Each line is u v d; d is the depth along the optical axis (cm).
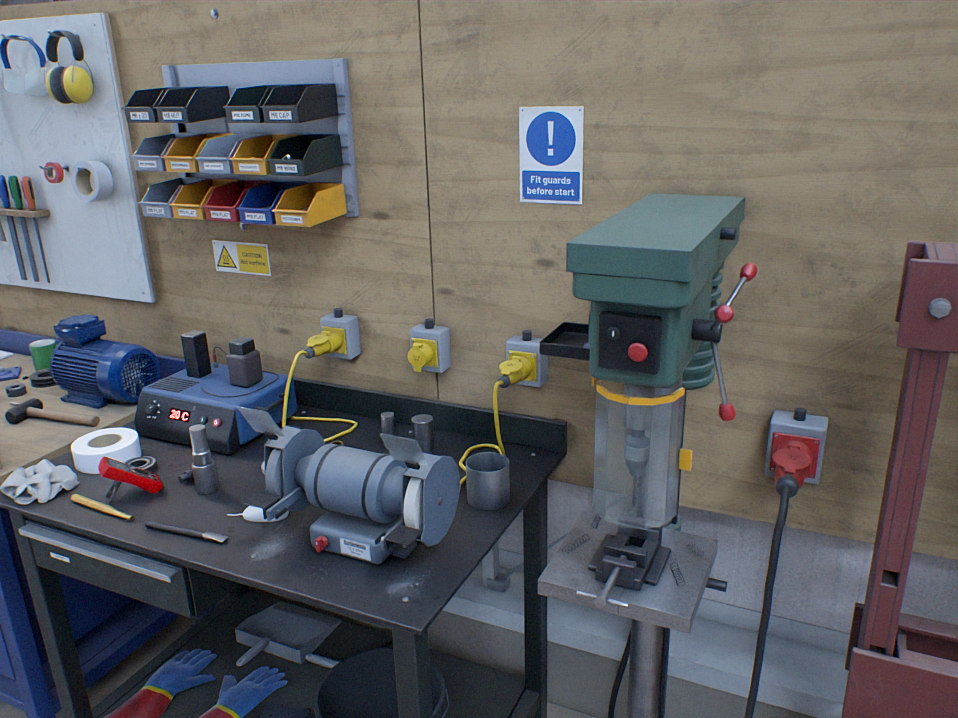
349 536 157.1
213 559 160.2
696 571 148.4
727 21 154.7
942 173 147.6
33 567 194.7
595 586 145.0
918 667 140.3
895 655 150.1
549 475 190.7
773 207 162.2
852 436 170.3
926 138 146.8
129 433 205.3
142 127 228.3
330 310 220.5
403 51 185.9
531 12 170.3
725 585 163.9
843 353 165.5
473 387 208.3
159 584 174.1
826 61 149.7
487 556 243.1
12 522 192.1
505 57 176.0
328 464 156.8
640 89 165.8
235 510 178.0
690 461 140.5
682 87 162.2
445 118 186.9
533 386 194.1
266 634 247.2
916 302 121.6
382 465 153.5
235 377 213.2
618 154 172.2
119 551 176.6
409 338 212.0
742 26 153.9
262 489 186.6
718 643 220.4
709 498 189.5
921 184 149.6
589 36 166.8
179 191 209.8
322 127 201.8
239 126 212.9
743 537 217.3
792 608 217.9
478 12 175.3
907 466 131.5
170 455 204.8
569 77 171.3
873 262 157.5
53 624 200.9
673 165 168.0
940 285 119.5
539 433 200.8
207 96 201.4
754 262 167.3
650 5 159.7
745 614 224.3
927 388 126.2
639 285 122.6
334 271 215.5
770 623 221.9
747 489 184.6
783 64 153.0
